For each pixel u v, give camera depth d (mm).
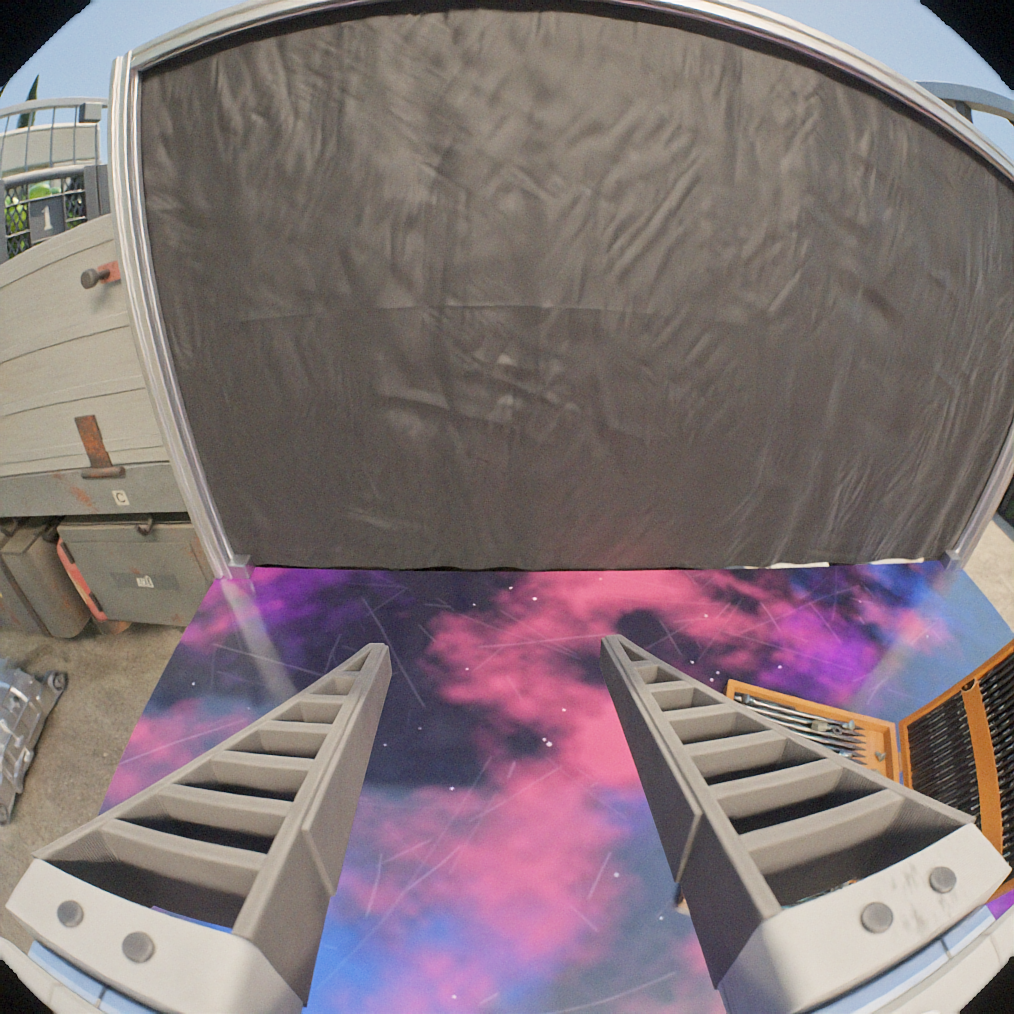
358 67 317
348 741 76
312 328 478
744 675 524
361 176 385
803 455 571
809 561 689
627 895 331
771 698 478
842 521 645
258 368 497
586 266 447
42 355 527
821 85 301
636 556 672
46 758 981
